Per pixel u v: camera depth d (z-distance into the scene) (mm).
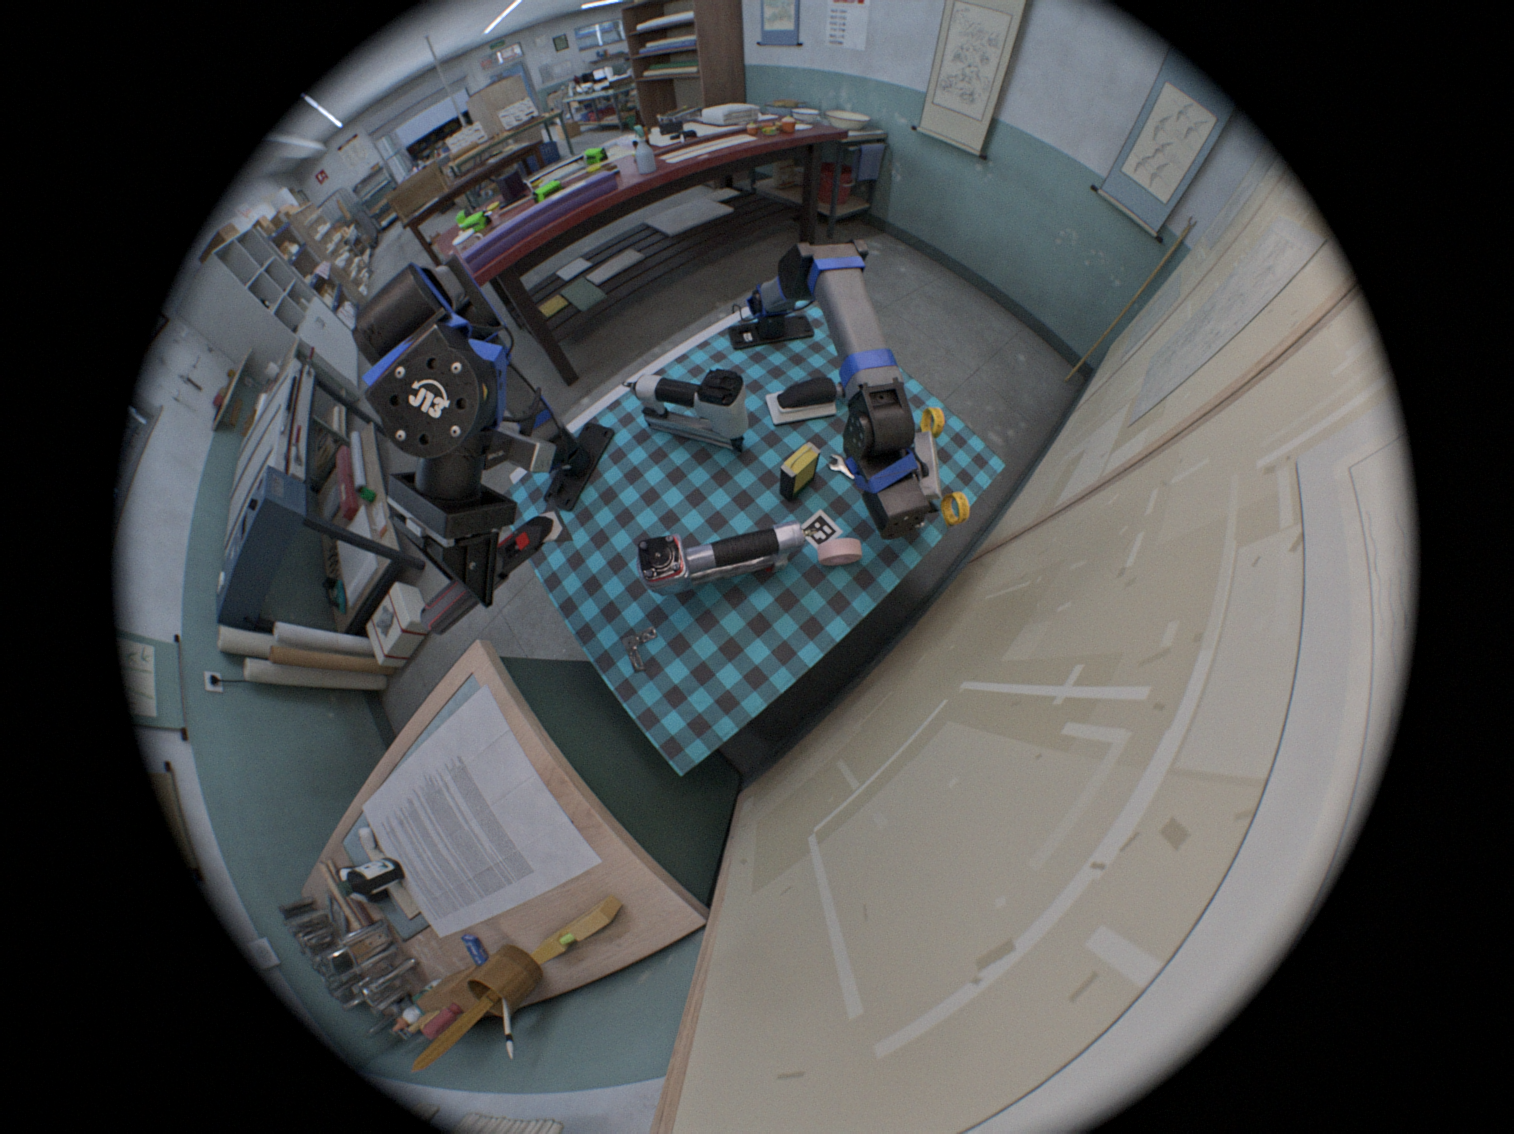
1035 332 1720
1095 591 280
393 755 413
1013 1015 56
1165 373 385
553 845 393
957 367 1620
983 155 1022
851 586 622
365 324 123
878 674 767
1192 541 175
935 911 148
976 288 1819
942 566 1362
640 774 625
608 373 1624
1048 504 622
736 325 764
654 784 636
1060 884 102
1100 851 99
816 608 613
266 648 601
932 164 1302
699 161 982
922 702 457
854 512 655
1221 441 178
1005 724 264
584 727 593
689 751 556
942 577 1309
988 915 119
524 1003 286
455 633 1308
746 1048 106
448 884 354
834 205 1673
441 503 209
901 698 535
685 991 249
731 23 806
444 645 1293
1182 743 98
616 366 1634
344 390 1561
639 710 573
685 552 491
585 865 387
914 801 278
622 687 582
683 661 593
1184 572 170
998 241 1448
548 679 608
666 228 1644
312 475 1311
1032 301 1585
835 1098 52
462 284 275
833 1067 73
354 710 1009
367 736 999
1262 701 63
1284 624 66
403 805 388
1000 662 360
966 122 911
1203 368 255
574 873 383
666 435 700
